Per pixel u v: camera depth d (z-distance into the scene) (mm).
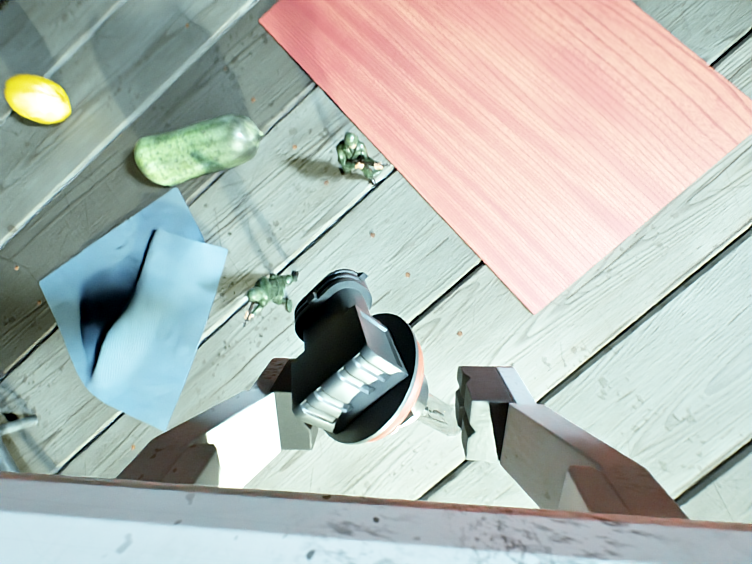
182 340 371
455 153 343
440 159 345
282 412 77
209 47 403
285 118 377
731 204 307
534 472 67
